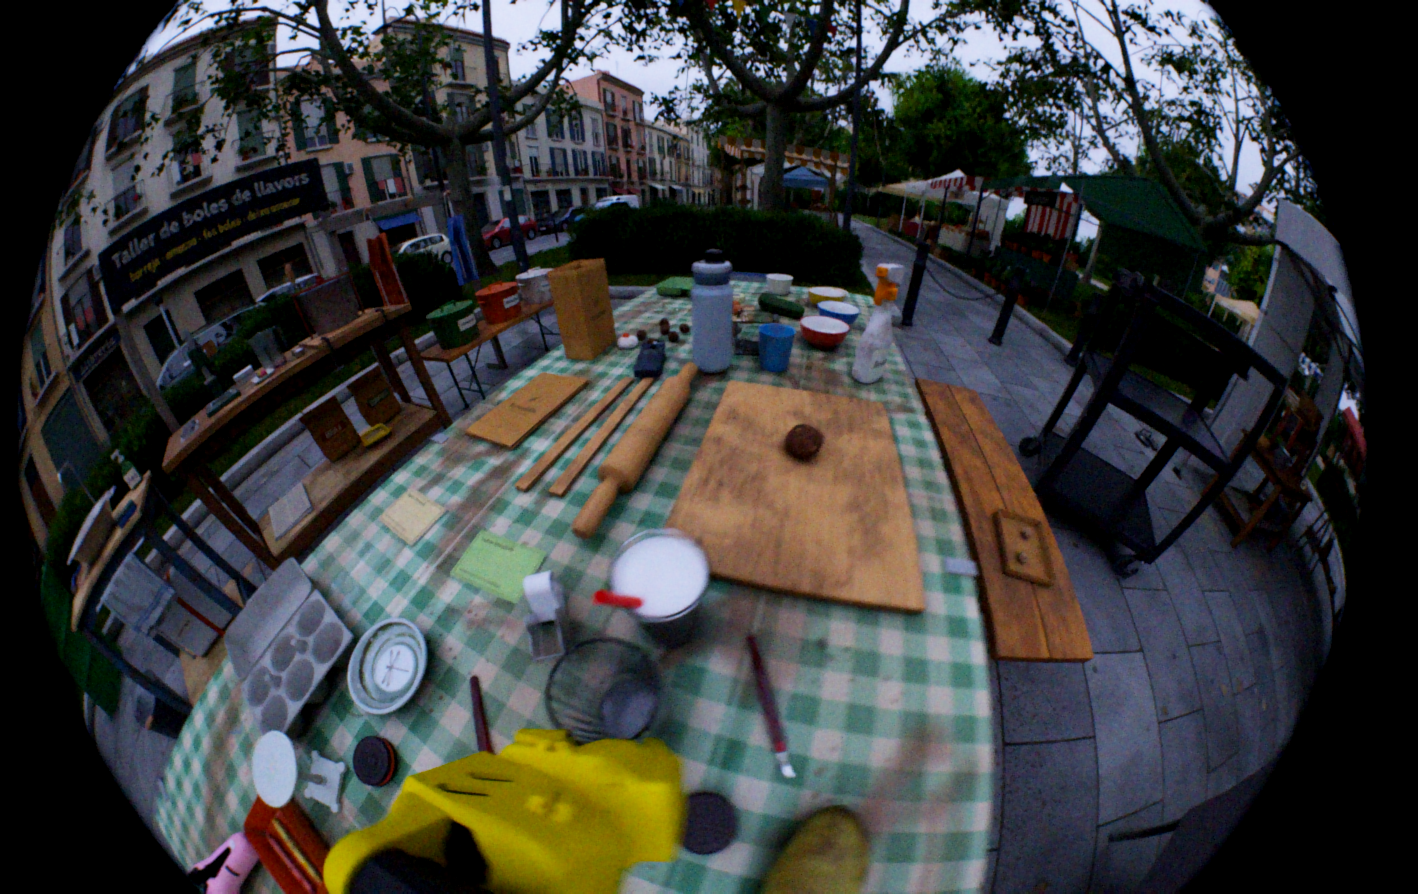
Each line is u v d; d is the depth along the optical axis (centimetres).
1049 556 50.5
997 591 49.4
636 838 6.7
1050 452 113.7
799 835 12.7
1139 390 70.1
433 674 22.3
